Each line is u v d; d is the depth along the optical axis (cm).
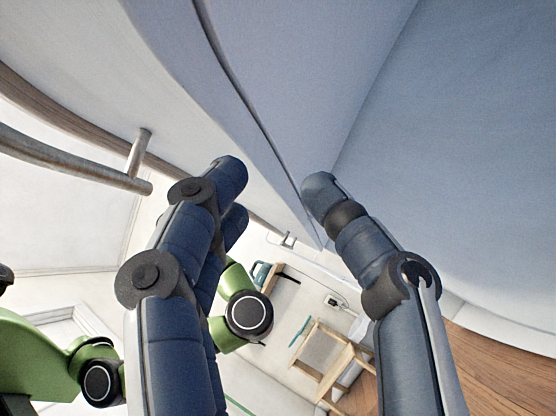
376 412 94.2
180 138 11.7
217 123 7.7
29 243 141.6
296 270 156.7
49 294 145.2
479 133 19.9
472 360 55.3
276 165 13.8
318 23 8.6
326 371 157.9
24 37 6.9
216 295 189.5
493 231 20.4
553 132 18.5
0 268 37.3
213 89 6.4
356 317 143.1
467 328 58.1
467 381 53.3
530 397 40.7
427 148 21.8
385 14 15.0
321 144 18.5
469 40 19.7
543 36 18.5
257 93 8.0
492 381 47.2
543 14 18.5
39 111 12.0
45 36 6.1
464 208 21.2
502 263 20.5
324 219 8.2
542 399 39.5
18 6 5.7
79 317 143.1
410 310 5.2
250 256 170.4
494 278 21.0
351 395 136.9
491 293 21.3
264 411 138.4
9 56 9.2
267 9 6.1
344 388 145.6
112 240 212.7
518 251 19.9
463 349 60.8
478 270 21.6
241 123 8.7
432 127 21.2
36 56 7.6
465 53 19.8
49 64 7.6
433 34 20.5
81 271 195.5
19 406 34.0
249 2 5.5
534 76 18.6
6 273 38.3
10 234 127.1
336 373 117.1
